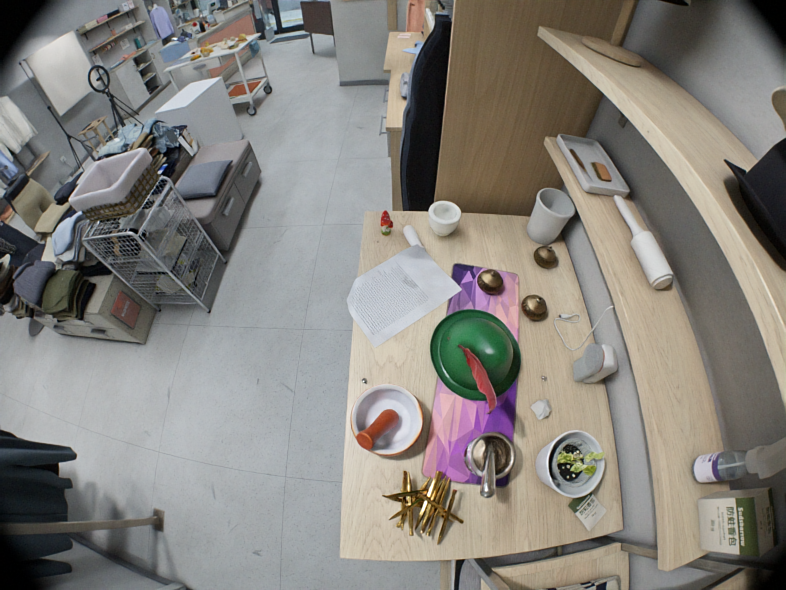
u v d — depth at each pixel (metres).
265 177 2.398
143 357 1.592
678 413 0.367
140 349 1.618
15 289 0.975
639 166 0.568
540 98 0.694
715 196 0.195
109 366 1.548
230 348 1.640
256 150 2.627
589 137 0.758
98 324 1.384
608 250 0.528
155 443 1.340
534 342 0.787
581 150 0.697
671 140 0.240
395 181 1.470
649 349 0.425
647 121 0.266
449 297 0.853
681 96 0.343
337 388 1.540
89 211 1.062
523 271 0.902
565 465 0.570
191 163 1.939
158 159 1.693
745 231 0.175
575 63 0.389
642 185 0.568
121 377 1.517
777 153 0.151
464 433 0.674
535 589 0.470
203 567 1.039
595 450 0.557
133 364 1.565
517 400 0.712
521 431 0.674
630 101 0.287
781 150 0.146
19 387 1.391
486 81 0.671
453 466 0.637
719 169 0.224
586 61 0.358
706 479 0.285
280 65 3.946
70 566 0.613
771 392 0.256
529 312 0.794
